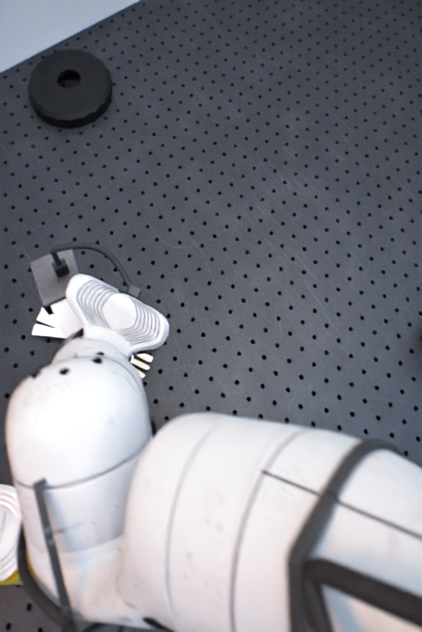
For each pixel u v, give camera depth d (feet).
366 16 3.000
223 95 2.654
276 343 2.081
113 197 2.336
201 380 1.992
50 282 1.388
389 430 1.953
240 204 2.363
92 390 0.659
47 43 2.702
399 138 2.601
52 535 0.627
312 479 0.416
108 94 2.533
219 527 0.440
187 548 0.457
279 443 0.471
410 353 2.095
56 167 2.389
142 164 2.428
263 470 0.447
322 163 2.499
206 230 2.290
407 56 2.881
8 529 1.424
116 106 2.576
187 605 0.459
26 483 0.657
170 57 2.751
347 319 2.144
